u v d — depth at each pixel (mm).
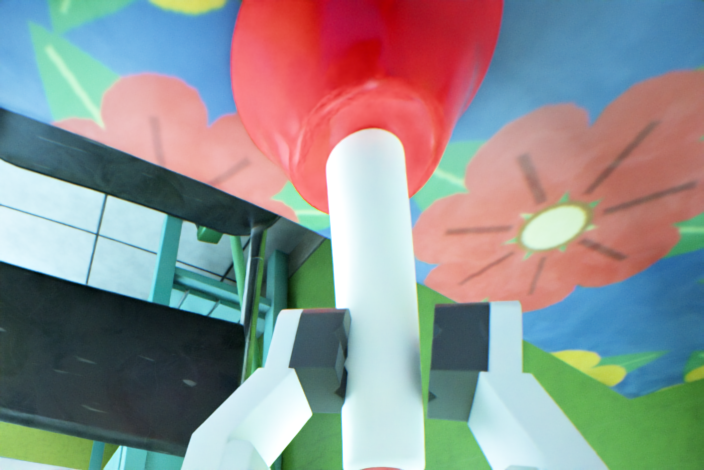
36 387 413
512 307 67
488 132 137
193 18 116
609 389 377
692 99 114
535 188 153
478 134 138
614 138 130
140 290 1371
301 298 1042
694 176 136
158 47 125
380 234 91
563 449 54
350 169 99
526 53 112
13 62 132
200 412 457
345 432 87
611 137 130
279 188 173
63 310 429
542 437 56
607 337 231
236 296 1059
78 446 1842
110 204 1037
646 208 152
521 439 59
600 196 151
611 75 113
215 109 143
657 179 140
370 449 80
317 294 970
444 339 70
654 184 142
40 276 424
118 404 437
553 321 226
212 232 966
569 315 219
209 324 473
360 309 89
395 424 79
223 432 81
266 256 1162
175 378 456
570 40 107
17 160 469
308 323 85
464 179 156
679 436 320
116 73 134
